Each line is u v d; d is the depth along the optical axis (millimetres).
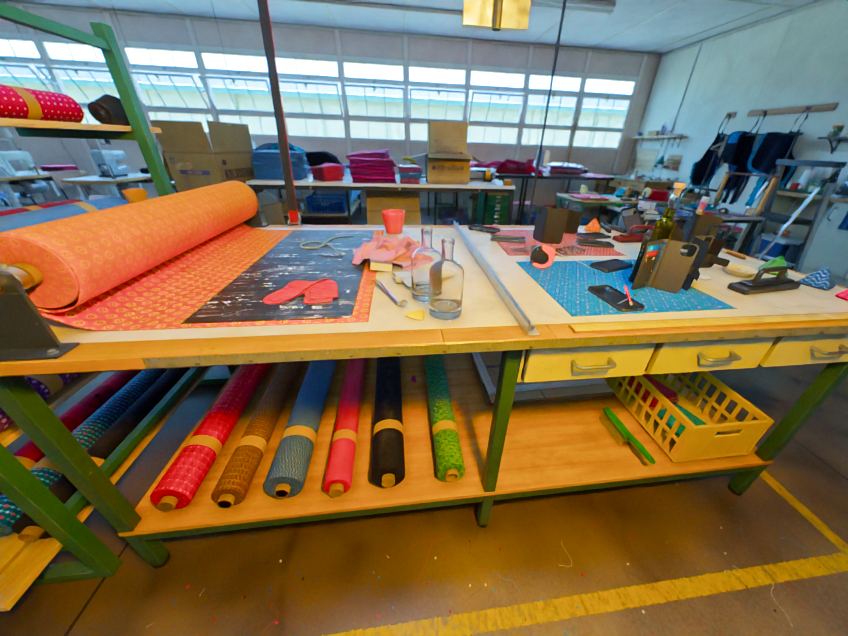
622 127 6670
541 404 1427
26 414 675
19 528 864
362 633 906
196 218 955
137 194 1361
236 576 1014
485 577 1032
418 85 5848
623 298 883
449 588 1004
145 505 984
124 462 1119
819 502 1294
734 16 4339
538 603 978
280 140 1389
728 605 988
